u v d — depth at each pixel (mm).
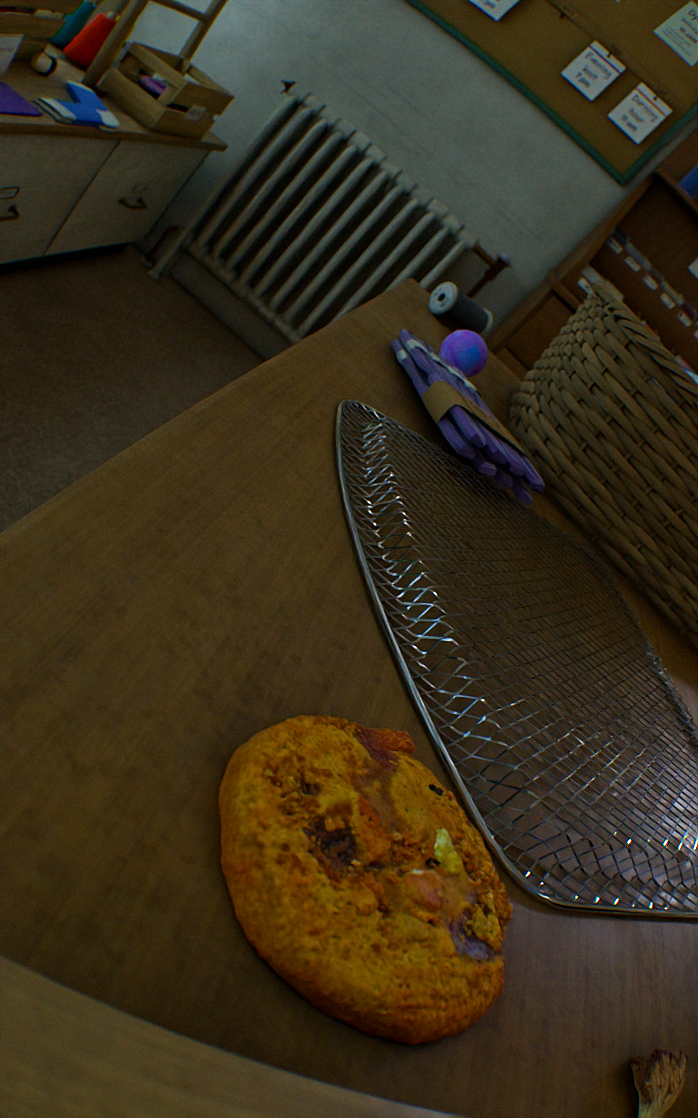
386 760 207
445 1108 153
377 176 2099
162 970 136
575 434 539
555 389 559
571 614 404
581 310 656
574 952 227
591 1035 203
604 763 309
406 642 284
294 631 241
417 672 272
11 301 1695
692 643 575
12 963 89
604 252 1953
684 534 537
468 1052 171
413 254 2282
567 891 247
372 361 487
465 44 1972
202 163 2278
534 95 2000
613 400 520
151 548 220
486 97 2046
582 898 247
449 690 282
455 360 591
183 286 2447
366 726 234
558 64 1952
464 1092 160
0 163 1267
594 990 220
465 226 2218
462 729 271
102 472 227
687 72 1873
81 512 208
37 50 1472
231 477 276
